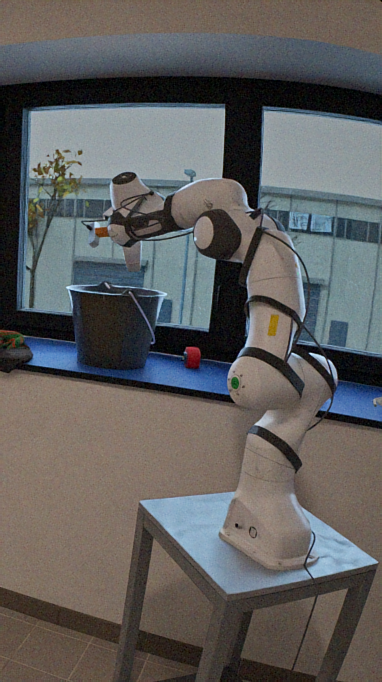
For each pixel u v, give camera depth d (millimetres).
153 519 1233
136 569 1326
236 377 1020
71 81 1919
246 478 1113
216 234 1079
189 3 1281
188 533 1160
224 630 978
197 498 1321
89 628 1965
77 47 1546
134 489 1758
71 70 1801
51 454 1864
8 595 2096
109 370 1758
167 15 1321
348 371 1754
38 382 1816
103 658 1856
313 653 1605
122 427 1723
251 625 1684
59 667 1813
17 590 2083
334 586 1017
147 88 1786
